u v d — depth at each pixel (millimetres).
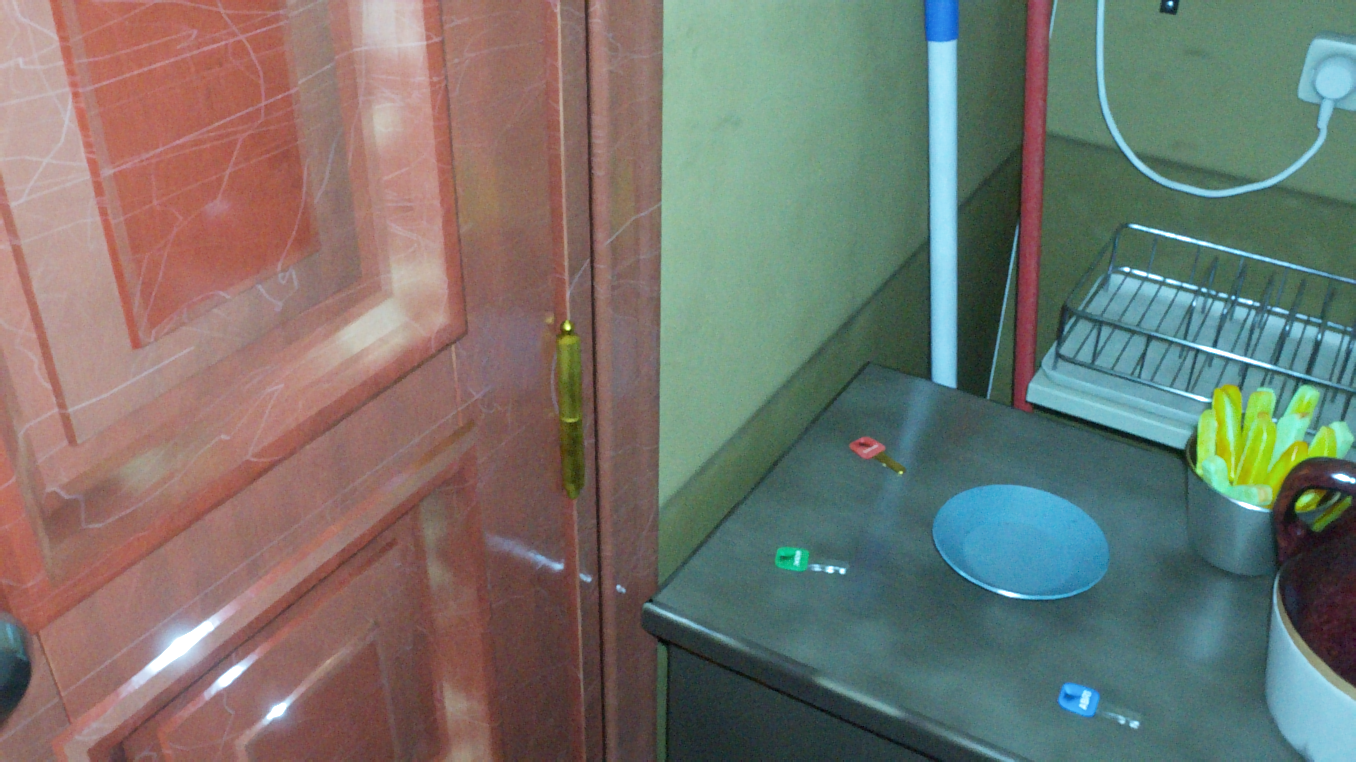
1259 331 1401
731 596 849
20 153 400
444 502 655
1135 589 859
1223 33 1310
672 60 713
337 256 540
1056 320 1567
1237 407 867
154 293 454
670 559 919
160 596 498
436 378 614
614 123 655
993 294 1526
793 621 830
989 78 1251
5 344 421
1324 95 1232
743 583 860
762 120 835
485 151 594
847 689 783
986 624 830
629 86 656
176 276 460
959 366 1485
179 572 503
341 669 619
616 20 628
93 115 410
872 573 870
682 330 825
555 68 617
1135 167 1426
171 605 504
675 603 842
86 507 461
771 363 975
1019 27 1291
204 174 457
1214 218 1405
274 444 519
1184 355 1356
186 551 503
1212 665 800
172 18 425
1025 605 845
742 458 981
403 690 685
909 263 1202
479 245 612
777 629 823
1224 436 862
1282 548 748
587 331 713
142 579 487
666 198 754
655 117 675
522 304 659
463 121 573
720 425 925
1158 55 1356
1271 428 832
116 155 422
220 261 476
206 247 469
